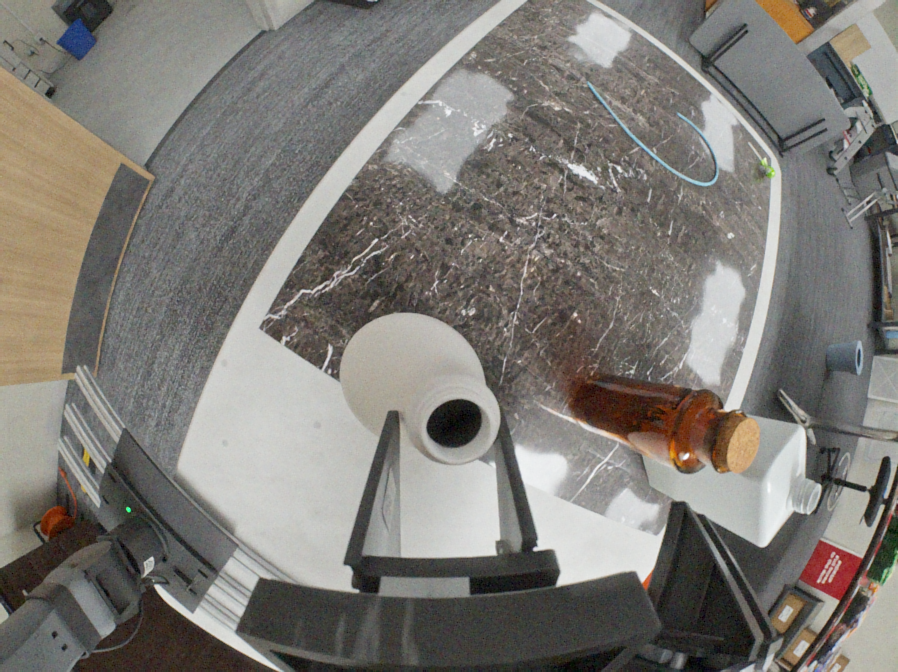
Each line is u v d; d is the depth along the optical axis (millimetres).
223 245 972
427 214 308
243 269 979
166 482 244
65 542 541
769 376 1222
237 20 977
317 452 291
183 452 272
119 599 120
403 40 1064
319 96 1021
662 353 332
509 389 311
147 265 928
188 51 945
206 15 952
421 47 1071
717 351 343
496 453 132
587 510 318
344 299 297
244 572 273
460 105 316
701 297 342
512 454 111
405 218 306
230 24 973
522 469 310
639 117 343
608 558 320
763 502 150
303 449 289
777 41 768
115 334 900
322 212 298
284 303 291
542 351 316
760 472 155
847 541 1066
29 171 324
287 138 1005
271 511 282
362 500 91
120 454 236
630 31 356
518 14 332
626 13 1227
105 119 879
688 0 1359
